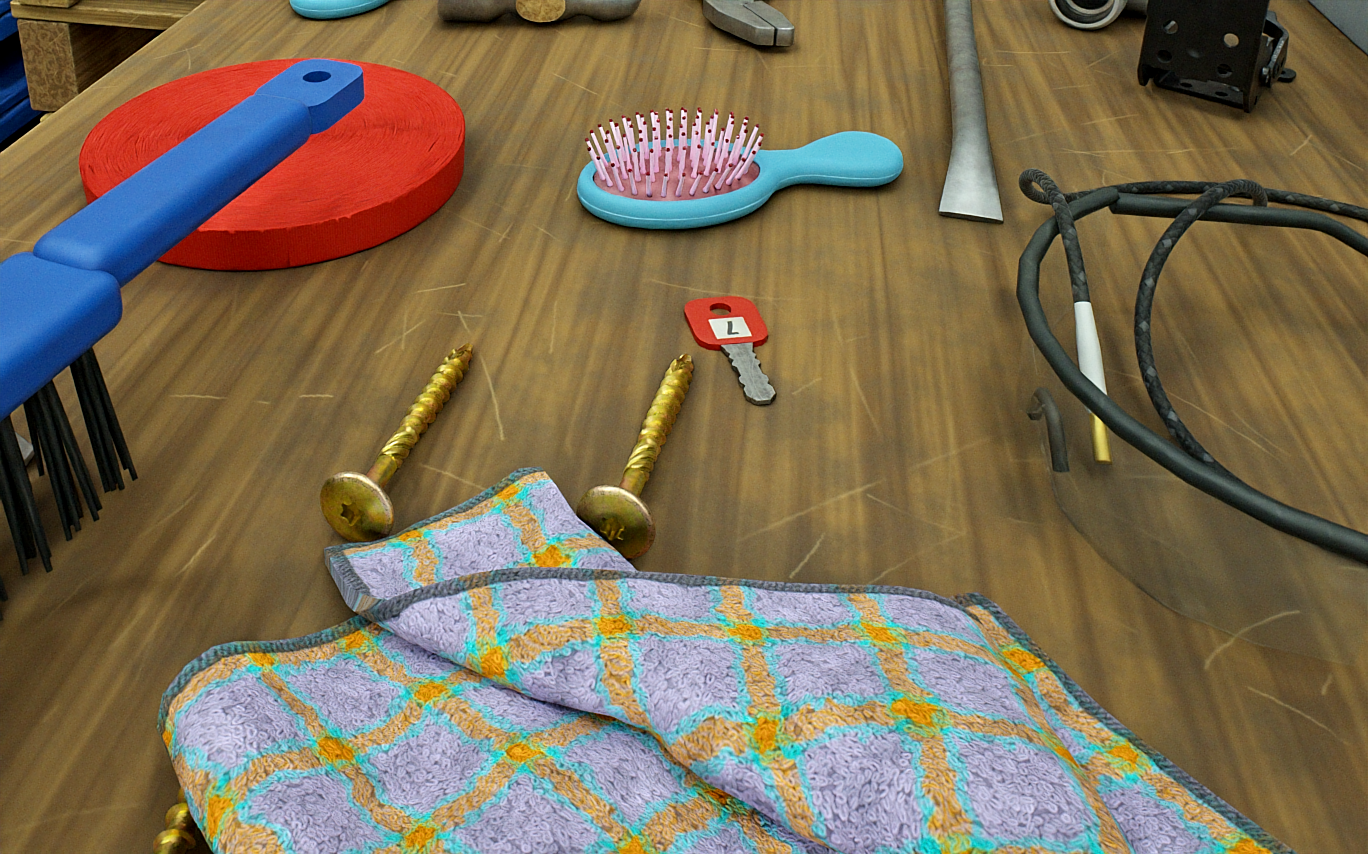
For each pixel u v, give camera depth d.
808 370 0.362
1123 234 0.431
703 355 0.369
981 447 0.330
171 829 0.224
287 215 0.416
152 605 0.283
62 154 0.499
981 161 0.456
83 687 0.263
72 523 0.305
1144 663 0.266
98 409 0.303
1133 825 0.222
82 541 0.302
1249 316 0.385
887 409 0.345
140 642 0.274
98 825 0.234
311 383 0.359
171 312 0.393
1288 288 0.399
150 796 0.240
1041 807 0.200
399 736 0.236
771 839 0.221
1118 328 0.379
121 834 0.233
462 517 0.297
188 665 0.239
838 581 0.288
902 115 0.524
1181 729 0.251
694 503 0.312
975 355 0.368
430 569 0.281
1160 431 0.335
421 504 0.313
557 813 0.212
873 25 0.623
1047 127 0.511
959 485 0.317
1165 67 0.522
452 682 0.250
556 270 0.414
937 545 0.298
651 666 0.235
